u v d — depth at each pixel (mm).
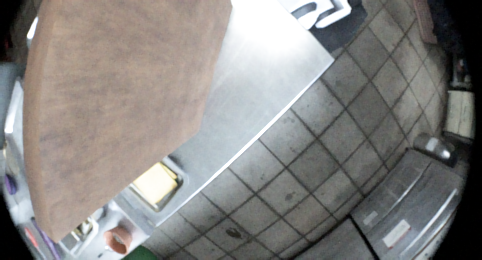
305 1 537
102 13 83
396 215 836
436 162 800
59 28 60
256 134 399
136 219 426
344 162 1234
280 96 386
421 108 1120
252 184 1312
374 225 932
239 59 385
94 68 93
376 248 784
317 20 858
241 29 377
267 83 385
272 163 1282
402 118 1151
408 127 1151
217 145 409
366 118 1185
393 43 1095
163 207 425
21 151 443
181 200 433
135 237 419
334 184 1258
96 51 90
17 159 417
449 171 654
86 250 460
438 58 1043
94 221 352
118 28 101
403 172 1021
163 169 418
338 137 1220
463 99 846
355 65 1153
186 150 417
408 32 1063
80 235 447
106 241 390
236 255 1401
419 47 1064
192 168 421
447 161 779
